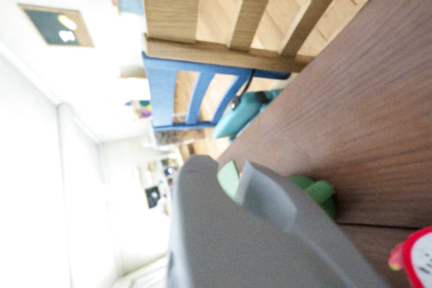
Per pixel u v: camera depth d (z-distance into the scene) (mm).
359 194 146
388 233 134
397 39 104
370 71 120
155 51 237
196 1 203
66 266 2152
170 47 237
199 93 501
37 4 1761
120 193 4509
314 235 56
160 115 571
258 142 263
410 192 116
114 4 1651
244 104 432
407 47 102
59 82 2664
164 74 382
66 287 2053
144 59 321
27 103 2233
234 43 266
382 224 136
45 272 1800
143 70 3044
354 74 129
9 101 1929
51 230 2055
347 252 52
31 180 1946
